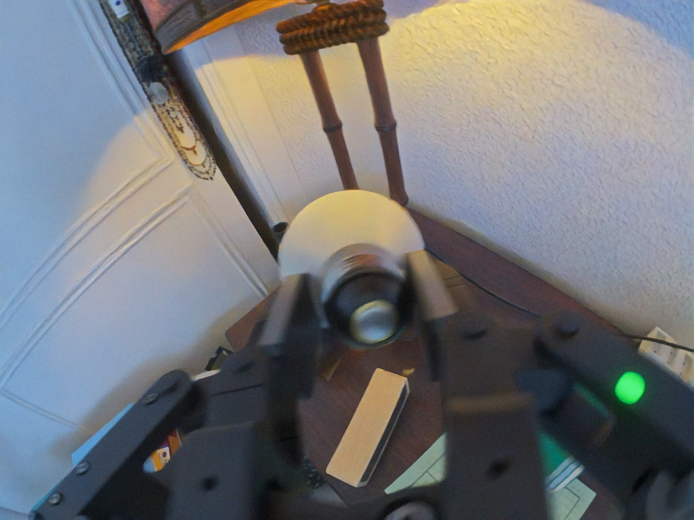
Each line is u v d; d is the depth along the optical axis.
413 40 0.369
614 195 0.274
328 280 0.081
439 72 0.381
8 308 0.375
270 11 0.453
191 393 0.056
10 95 0.240
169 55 0.494
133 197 0.507
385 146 0.320
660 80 0.141
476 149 0.433
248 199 0.822
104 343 0.588
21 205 0.341
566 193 0.342
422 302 0.066
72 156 0.382
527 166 0.373
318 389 0.432
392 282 0.075
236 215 0.694
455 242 0.544
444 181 0.547
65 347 0.511
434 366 0.067
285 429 0.063
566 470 0.239
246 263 0.774
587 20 0.167
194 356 0.810
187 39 0.293
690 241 0.194
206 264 0.702
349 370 0.440
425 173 0.576
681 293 0.231
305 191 0.757
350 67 0.516
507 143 0.376
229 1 0.153
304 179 0.736
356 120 0.629
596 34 0.171
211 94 0.483
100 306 0.548
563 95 0.256
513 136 0.360
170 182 0.547
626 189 0.254
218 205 0.649
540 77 0.265
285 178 0.680
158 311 0.665
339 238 0.096
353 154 0.738
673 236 0.217
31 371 0.453
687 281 0.216
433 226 0.585
